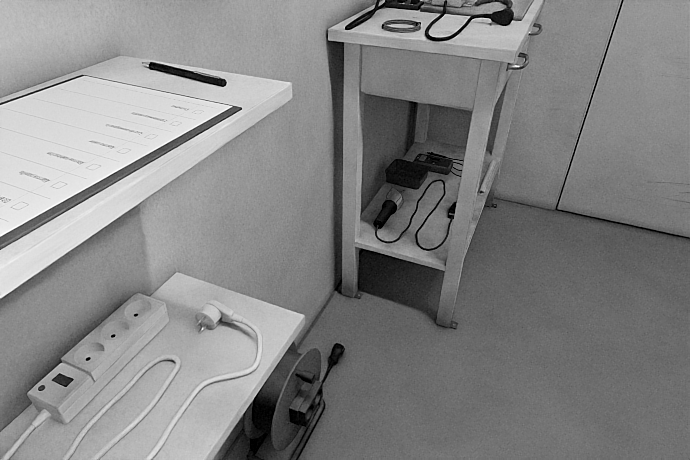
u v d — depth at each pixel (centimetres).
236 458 121.5
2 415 60.6
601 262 185.2
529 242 195.4
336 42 124.1
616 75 176.9
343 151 137.0
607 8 167.1
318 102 122.9
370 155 173.0
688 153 180.9
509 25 119.7
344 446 124.2
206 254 93.3
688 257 187.8
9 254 29.5
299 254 135.4
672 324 159.1
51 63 55.4
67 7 55.5
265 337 73.5
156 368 68.7
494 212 213.1
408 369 144.0
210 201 90.3
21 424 61.5
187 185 83.0
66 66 57.2
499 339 153.6
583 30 173.5
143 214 75.0
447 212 168.1
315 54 115.0
